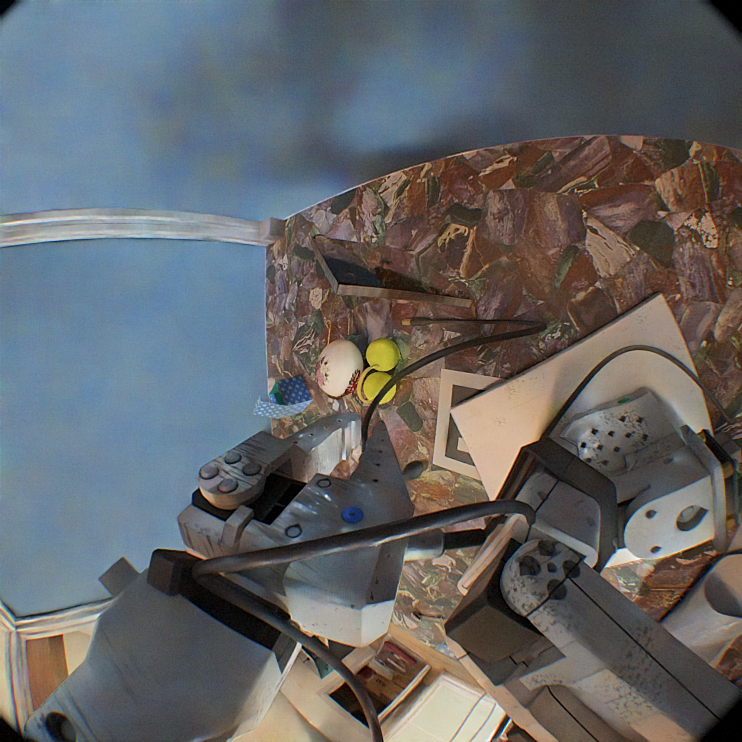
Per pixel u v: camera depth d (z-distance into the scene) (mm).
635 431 102
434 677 1298
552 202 139
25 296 156
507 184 157
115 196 180
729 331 67
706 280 75
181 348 327
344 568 51
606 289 127
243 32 56
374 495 74
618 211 109
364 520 65
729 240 55
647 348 96
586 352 131
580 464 93
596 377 128
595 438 120
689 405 85
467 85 96
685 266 85
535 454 99
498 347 186
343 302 291
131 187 175
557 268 147
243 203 278
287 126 143
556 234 143
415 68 89
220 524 64
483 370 196
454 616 60
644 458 90
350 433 138
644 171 87
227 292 365
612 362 120
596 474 86
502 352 184
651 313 99
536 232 152
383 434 125
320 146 174
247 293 388
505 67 75
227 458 80
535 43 52
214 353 365
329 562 52
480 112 118
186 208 262
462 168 177
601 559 62
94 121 74
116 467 266
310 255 320
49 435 193
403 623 297
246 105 113
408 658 1403
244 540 58
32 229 132
